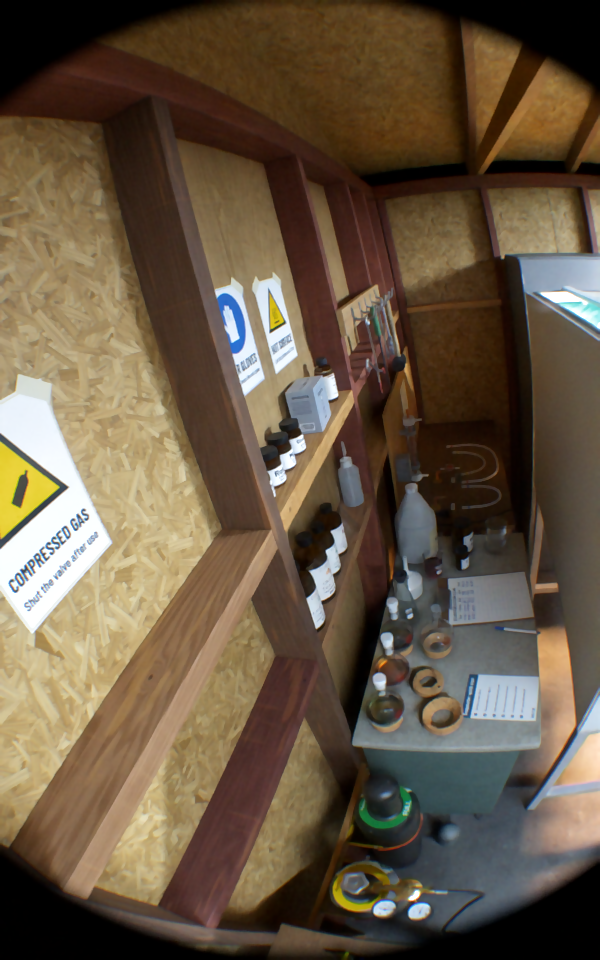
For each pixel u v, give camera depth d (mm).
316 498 1106
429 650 1175
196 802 521
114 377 474
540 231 1873
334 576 1008
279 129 762
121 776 314
